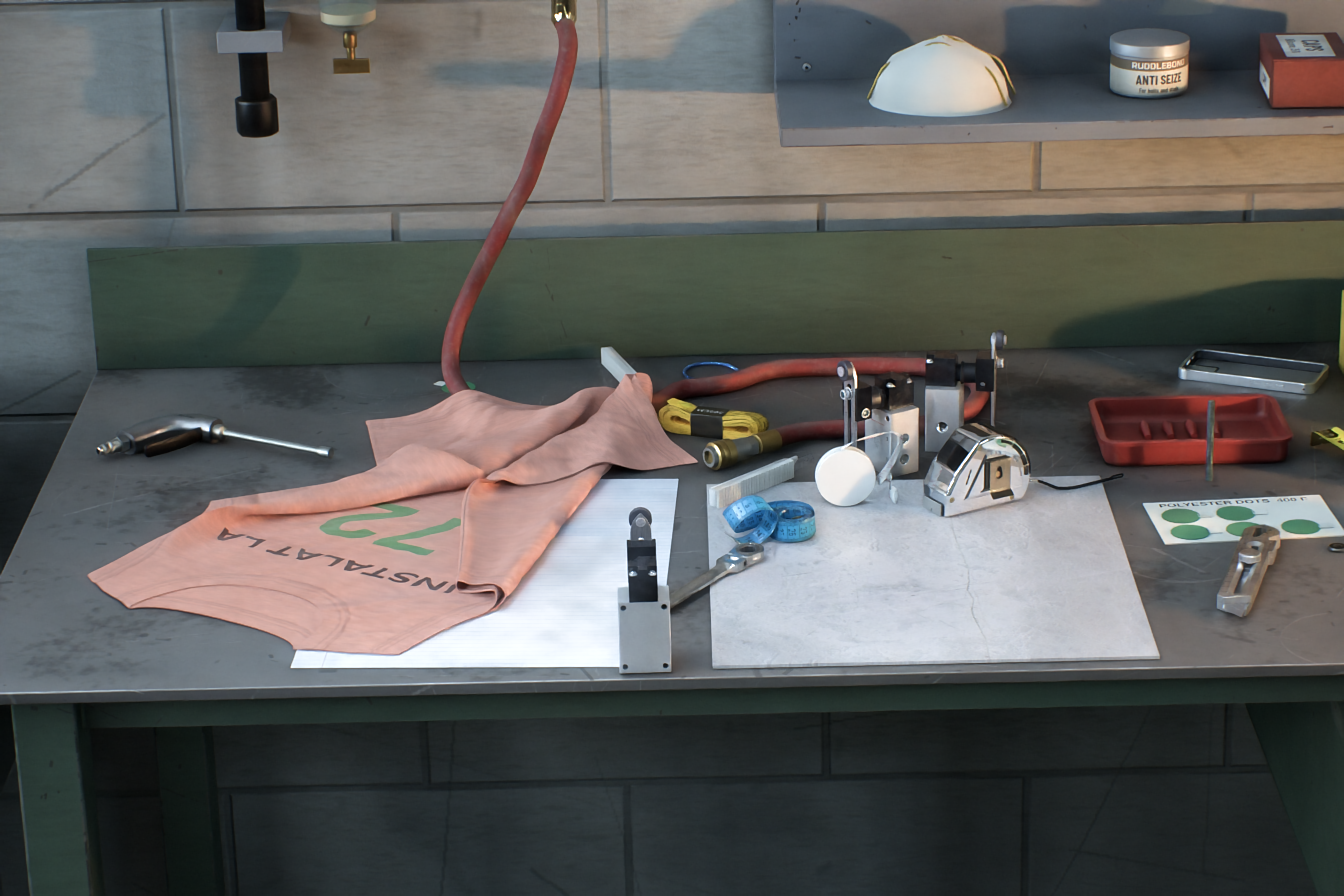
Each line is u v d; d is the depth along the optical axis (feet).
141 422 9.977
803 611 8.708
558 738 11.284
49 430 10.898
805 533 9.142
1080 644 8.475
